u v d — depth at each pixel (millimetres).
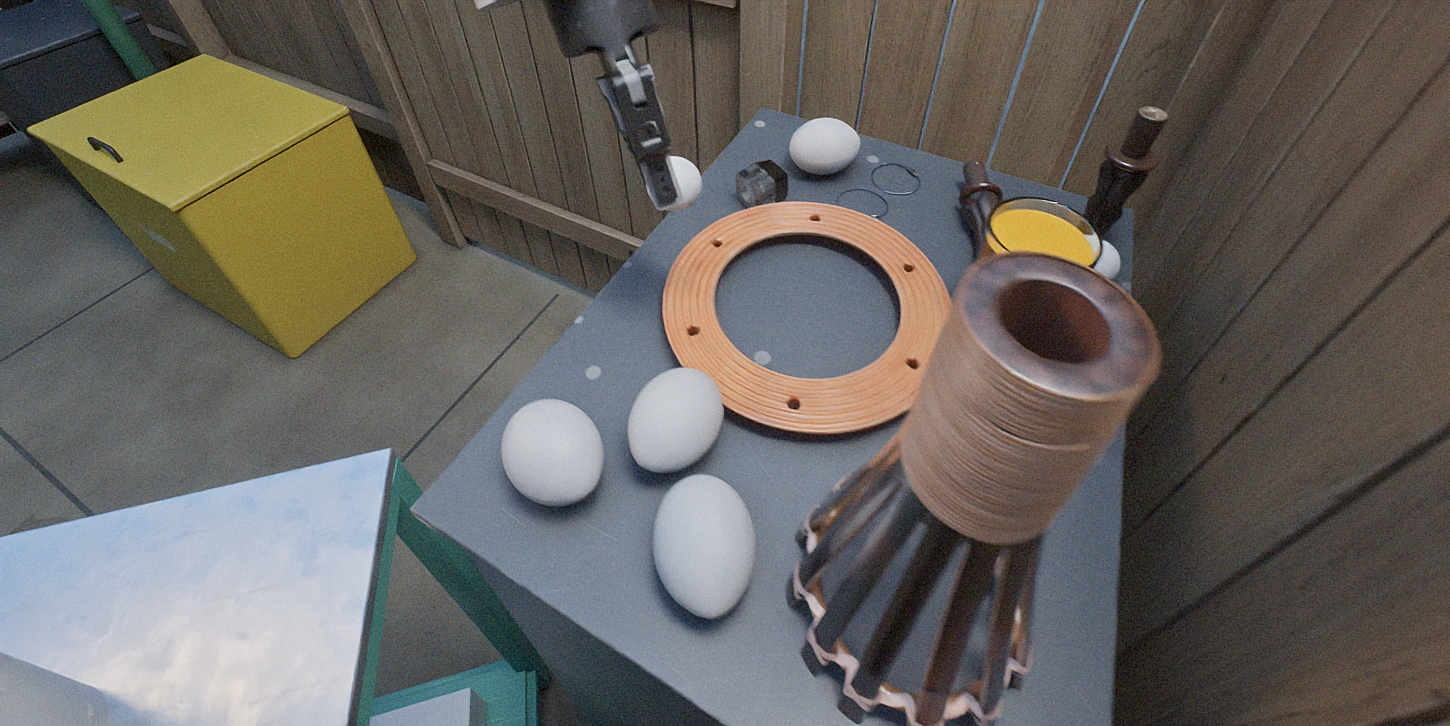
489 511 434
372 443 1515
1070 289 215
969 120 1006
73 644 503
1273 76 606
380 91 1665
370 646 521
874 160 734
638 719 587
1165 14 795
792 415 467
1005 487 217
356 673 489
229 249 1457
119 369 1679
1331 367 377
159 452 1501
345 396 1612
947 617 278
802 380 488
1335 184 438
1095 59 865
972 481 225
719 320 558
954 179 706
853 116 1106
